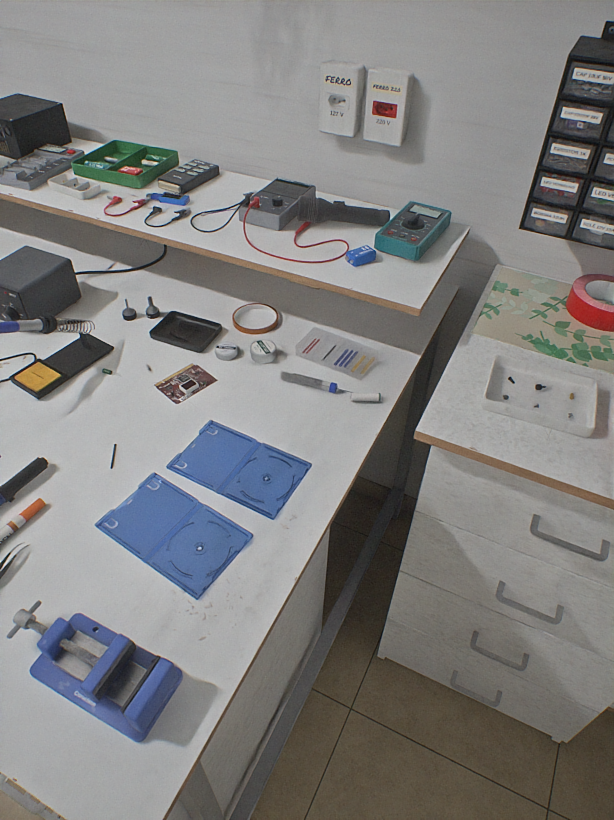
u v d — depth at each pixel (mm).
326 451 839
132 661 599
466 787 1195
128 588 677
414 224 964
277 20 1001
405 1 895
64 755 549
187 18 1071
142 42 1143
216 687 598
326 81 997
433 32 905
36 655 618
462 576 991
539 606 947
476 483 832
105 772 539
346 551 1604
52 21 1205
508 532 867
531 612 910
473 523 890
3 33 1282
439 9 882
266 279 1174
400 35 929
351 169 1116
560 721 1155
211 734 570
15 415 881
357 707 1308
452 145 1002
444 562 989
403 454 1490
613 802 1176
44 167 1163
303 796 1179
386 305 873
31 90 1350
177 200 1075
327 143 1104
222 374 958
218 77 1119
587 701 1063
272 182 1092
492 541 899
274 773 1209
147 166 1210
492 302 1000
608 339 929
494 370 865
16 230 1311
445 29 895
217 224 1030
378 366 980
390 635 1250
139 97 1229
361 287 888
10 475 796
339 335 1041
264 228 1022
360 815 1157
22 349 998
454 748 1249
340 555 1595
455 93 947
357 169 1110
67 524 740
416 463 1564
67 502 765
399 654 1289
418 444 1514
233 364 977
